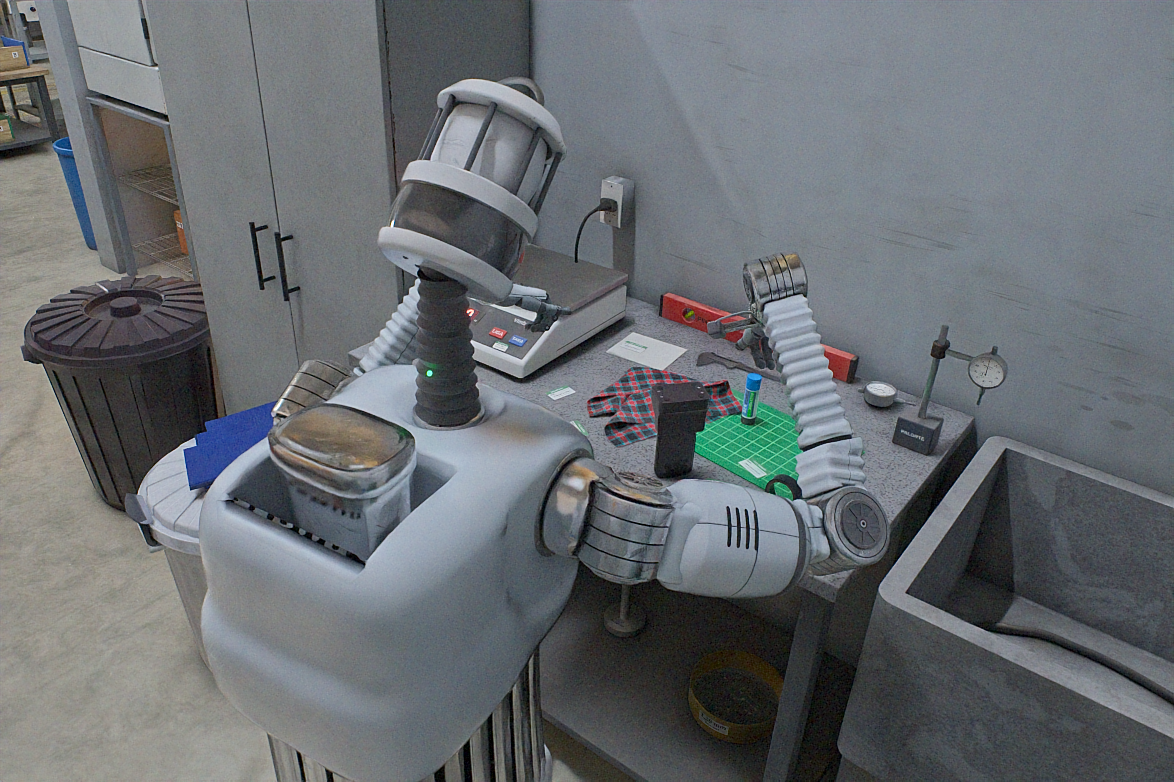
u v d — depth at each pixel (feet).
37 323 8.177
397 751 2.774
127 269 13.669
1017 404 5.353
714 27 5.602
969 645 4.020
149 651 7.442
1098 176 4.634
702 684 6.549
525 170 2.866
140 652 7.429
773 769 5.090
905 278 5.475
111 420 8.230
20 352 11.597
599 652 6.833
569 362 5.921
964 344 5.409
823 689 6.609
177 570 6.535
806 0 5.193
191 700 7.036
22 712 6.882
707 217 6.168
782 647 6.947
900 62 5.010
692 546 3.051
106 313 8.454
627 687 6.557
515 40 6.383
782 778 5.073
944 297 5.373
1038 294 5.039
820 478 3.520
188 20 6.588
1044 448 5.357
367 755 2.783
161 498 6.347
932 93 4.970
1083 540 5.302
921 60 4.939
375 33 5.460
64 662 7.310
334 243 6.551
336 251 6.574
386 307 6.466
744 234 6.042
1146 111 4.400
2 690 7.050
